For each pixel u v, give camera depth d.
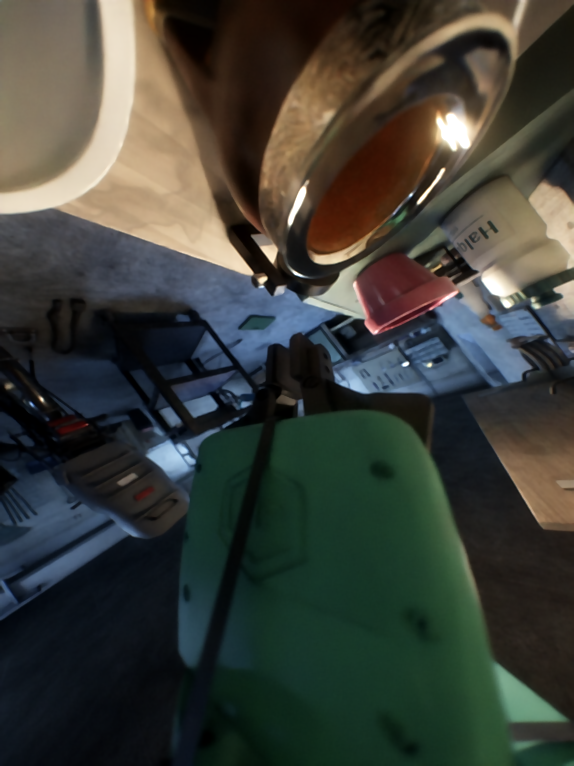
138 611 1.429
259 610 0.054
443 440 1.941
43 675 1.239
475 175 0.235
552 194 0.311
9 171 0.073
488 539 0.939
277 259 0.171
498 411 0.706
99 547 2.824
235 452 0.087
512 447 0.505
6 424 2.043
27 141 0.070
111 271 0.947
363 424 0.060
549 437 0.485
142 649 1.131
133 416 3.544
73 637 1.448
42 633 1.639
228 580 0.057
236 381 4.664
